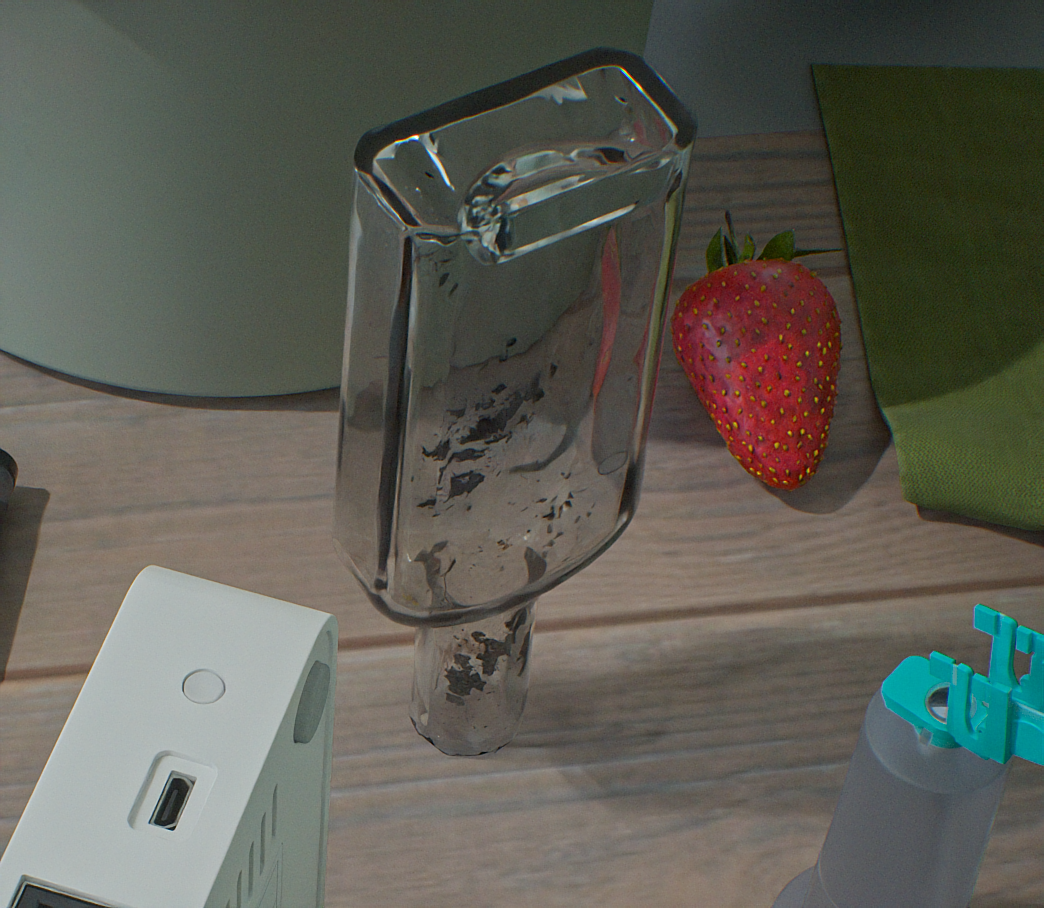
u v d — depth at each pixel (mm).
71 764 347
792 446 483
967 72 556
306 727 363
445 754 461
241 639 358
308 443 498
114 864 339
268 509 489
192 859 339
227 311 483
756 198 535
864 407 505
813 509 492
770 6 568
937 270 523
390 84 448
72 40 440
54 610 476
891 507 492
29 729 462
